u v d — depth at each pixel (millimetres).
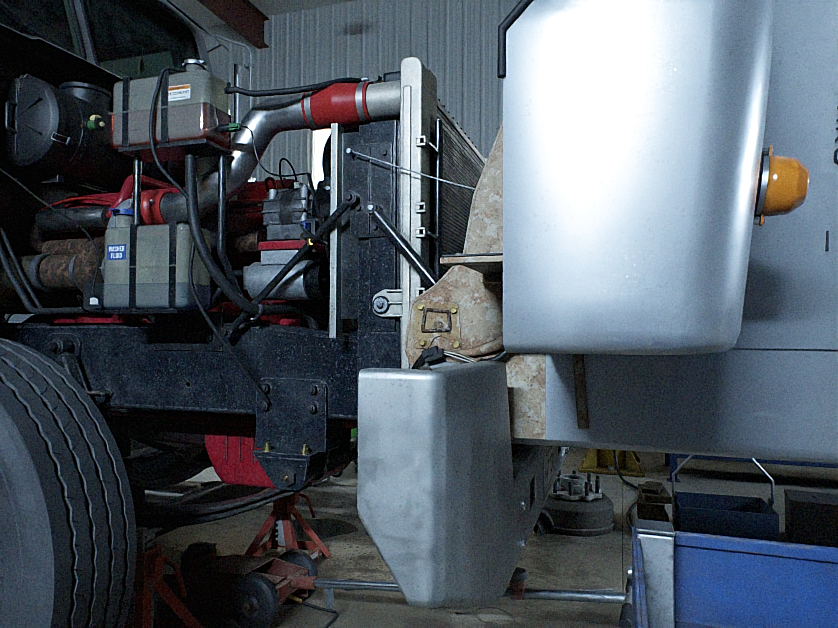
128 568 1466
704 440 1346
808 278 1245
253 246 2077
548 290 874
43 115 2182
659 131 832
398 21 7988
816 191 1219
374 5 8100
